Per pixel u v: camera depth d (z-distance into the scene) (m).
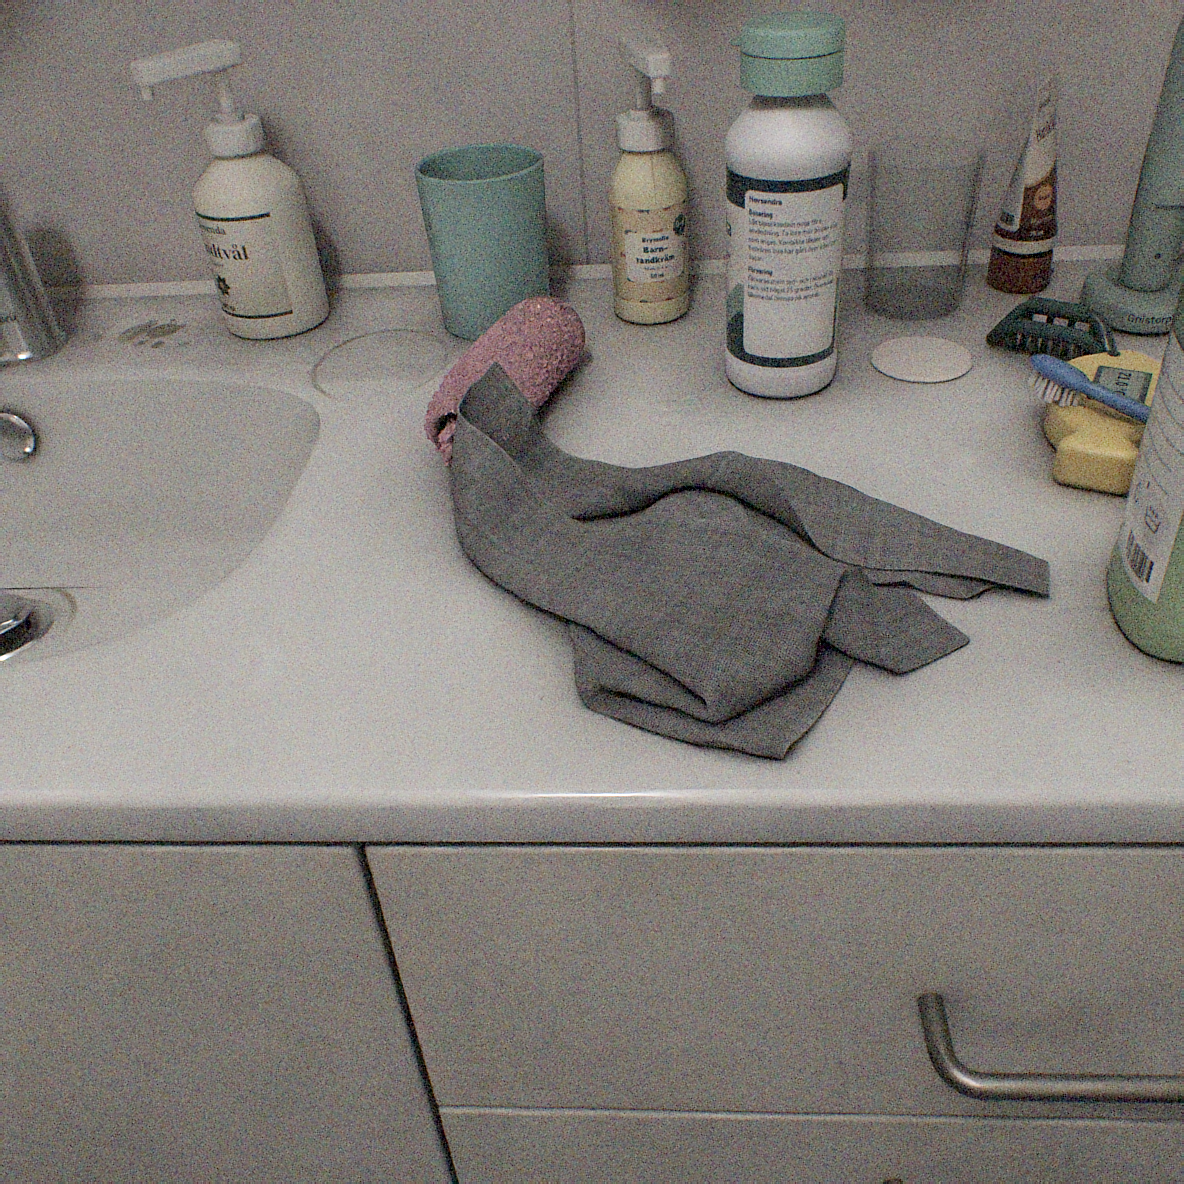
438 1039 0.495
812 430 0.592
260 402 0.691
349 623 0.483
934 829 0.393
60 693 0.458
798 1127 0.523
